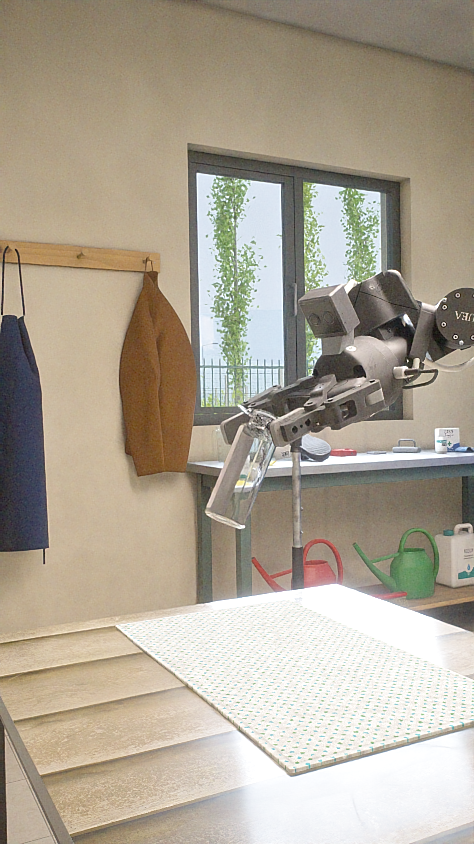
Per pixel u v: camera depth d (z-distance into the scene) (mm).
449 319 717
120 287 3024
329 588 1531
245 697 952
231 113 3243
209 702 944
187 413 3038
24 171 2847
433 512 3786
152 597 3102
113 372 3015
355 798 710
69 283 2930
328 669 1048
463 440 3873
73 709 934
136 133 3048
